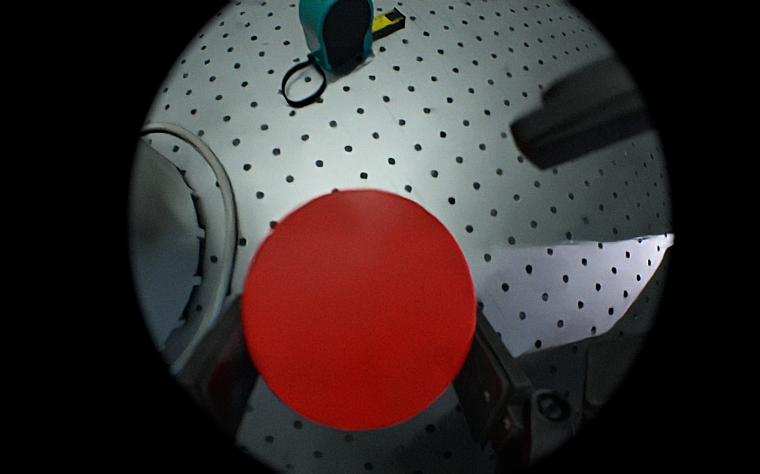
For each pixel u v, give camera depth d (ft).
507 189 0.634
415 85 0.672
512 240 0.618
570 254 0.616
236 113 0.600
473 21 0.759
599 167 0.688
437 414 0.503
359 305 0.240
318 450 0.460
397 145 0.627
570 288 0.596
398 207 0.266
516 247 0.603
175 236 0.414
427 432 0.492
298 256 0.244
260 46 0.652
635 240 0.651
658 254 0.654
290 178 0.599
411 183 0.609
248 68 0.632
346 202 0.261
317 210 0.256
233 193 0.557
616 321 0.591
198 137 0.557
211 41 0.643
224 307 0.502
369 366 0.229
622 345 0.172
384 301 0.243
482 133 0.662
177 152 0.561
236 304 0.239
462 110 0.671
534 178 0.651
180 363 0.440
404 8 0.738
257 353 0.220
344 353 0.229
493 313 0.563
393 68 0.687
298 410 0.213
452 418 0.504
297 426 0.475
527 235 0.613
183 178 0.550
